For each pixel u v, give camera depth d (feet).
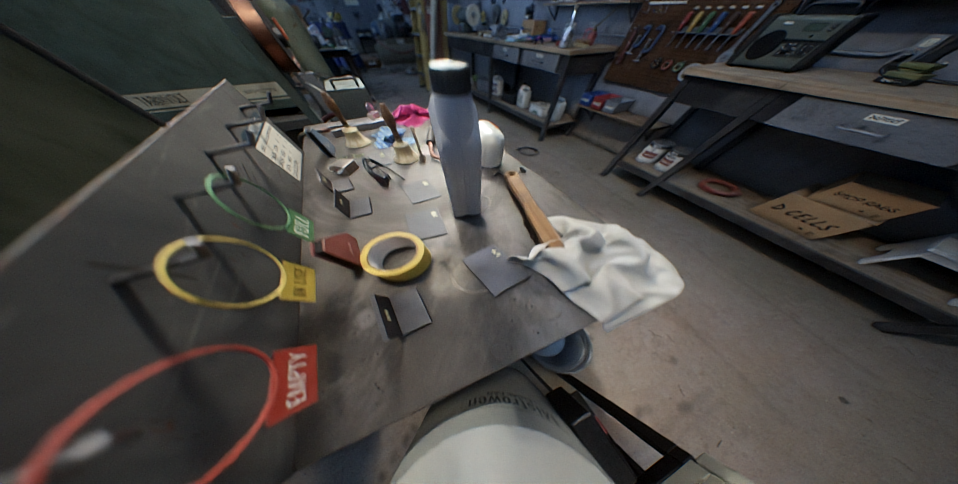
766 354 2.884
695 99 3.578
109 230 0.477
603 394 2.609
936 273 2.997
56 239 0.404
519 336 0.789
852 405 2.508
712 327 3.135
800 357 2.855
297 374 0.575
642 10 4.608
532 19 7.087
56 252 0.397
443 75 0.518
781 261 3.924
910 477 2.122
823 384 2.649
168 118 3.297
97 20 2.365
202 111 0.950
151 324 0.461
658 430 2.381
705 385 2.658
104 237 0.464
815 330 3.088
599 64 5.617
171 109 3.220
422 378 0.703
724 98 3.291
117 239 0.482
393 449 2.304
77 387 0.347
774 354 2.883
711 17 3.807
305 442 0.602
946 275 2.973
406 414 0.641
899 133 2.288
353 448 2.314
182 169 0.717
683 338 3.037
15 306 0.335
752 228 3.776
